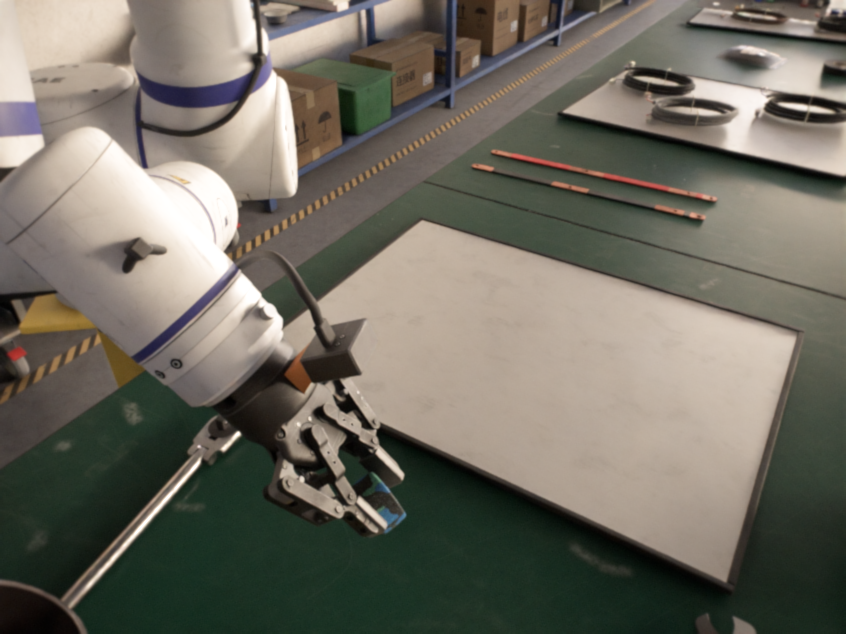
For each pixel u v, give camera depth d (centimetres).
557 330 89.4
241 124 80.3
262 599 60.2
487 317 91.8
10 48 53.3
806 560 63.0
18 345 215.8
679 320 91.0
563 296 95.7
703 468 70.6
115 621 58.6
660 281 100.4
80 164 42.9
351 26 385.5
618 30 520.4
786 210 117.9
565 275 100.0
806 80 174.2
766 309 94.6
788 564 62.7
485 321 91.1
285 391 49.6
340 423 54.8
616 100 160.2
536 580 61.5
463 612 59.1
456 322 91.0
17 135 54.2
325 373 47.4
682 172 130.5
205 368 46.7
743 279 100.7
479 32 422.4
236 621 58.5
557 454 72.2
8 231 43.0
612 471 70.3
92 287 44.0
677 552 62.6
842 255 105.9
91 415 78.7
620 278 99.2
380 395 79.6
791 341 87.3
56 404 194.2
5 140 53.4
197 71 74.0
